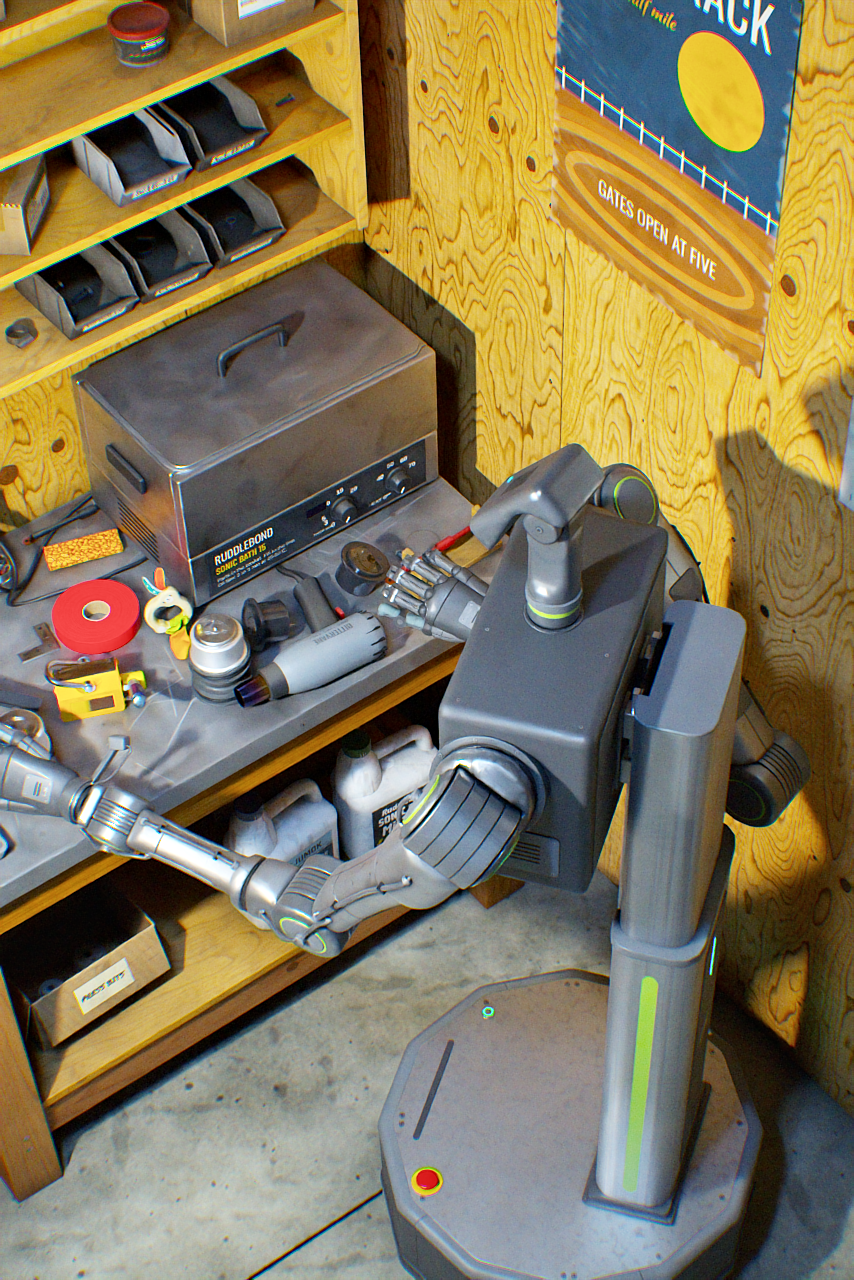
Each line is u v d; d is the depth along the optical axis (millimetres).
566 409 3444
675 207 2957
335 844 3793
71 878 3261
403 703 4425
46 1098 3594
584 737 2541
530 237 3292
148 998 3720
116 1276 3617
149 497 3388
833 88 2588
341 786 3761
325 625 3385
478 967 4010
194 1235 3665
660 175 2949
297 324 3481
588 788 2596
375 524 3594
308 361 3422
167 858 3024
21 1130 3577
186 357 3435
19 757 3105
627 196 3035
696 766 2634
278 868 2962
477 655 2624
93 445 3486
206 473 3286
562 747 2551
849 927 3481
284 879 2954
